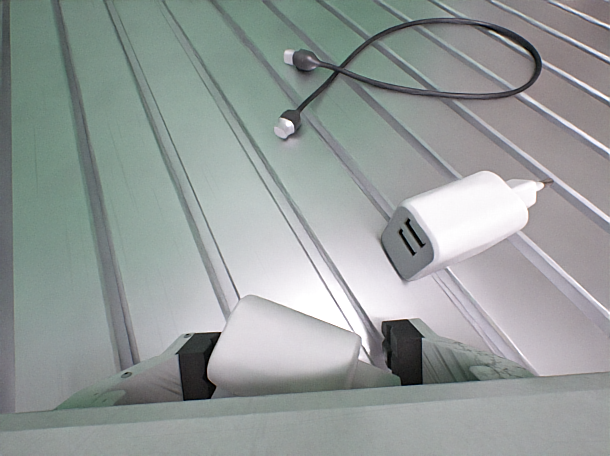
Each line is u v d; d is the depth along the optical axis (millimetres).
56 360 115
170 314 124
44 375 113
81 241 143
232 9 267
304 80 208
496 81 208
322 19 254
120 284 144
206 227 160
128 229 146
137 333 120
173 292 129
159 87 207
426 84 210
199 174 164
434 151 170
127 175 165
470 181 102
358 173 169
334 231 144
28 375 113
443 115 186
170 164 179
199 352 79
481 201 97
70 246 142
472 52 223
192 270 134
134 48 235
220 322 122
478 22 240
